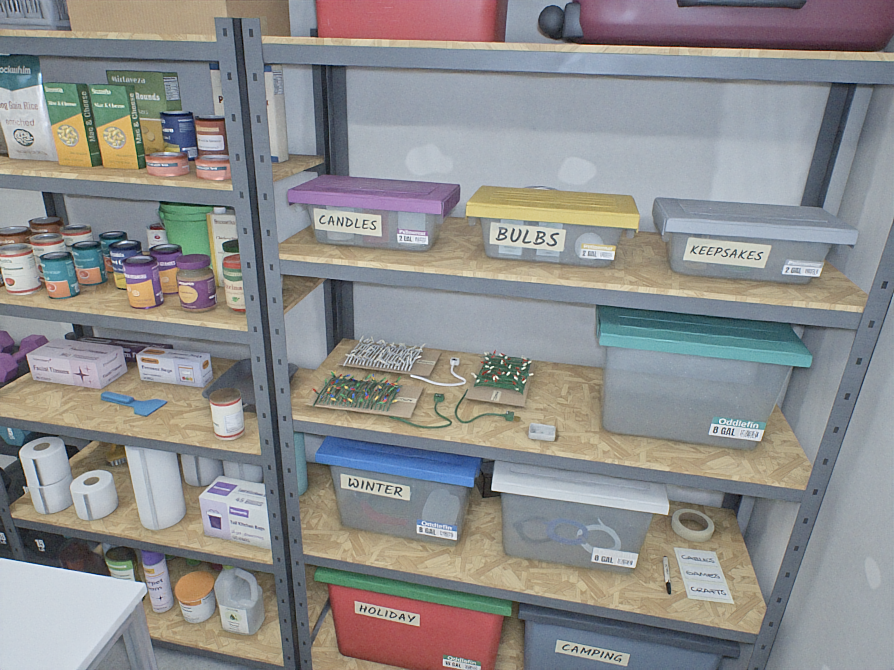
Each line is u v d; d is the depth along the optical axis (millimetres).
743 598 1568
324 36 1241
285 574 1724
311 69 1626
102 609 1290
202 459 1966
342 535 1733
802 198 1508
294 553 1685
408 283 1308
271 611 2055
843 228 1158
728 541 1754
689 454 1400
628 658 1661
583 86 1513
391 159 1678
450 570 1626
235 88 1216
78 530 1828
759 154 1495
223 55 1196
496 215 1272
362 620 1814
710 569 1653
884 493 1174
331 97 1625
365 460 1606
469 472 1571
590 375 1738
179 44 1206
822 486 1299
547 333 1785
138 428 1650
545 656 1722
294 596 1752
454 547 1703
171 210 1638
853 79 1010
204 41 1195
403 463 1598
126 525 1831
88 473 1888
